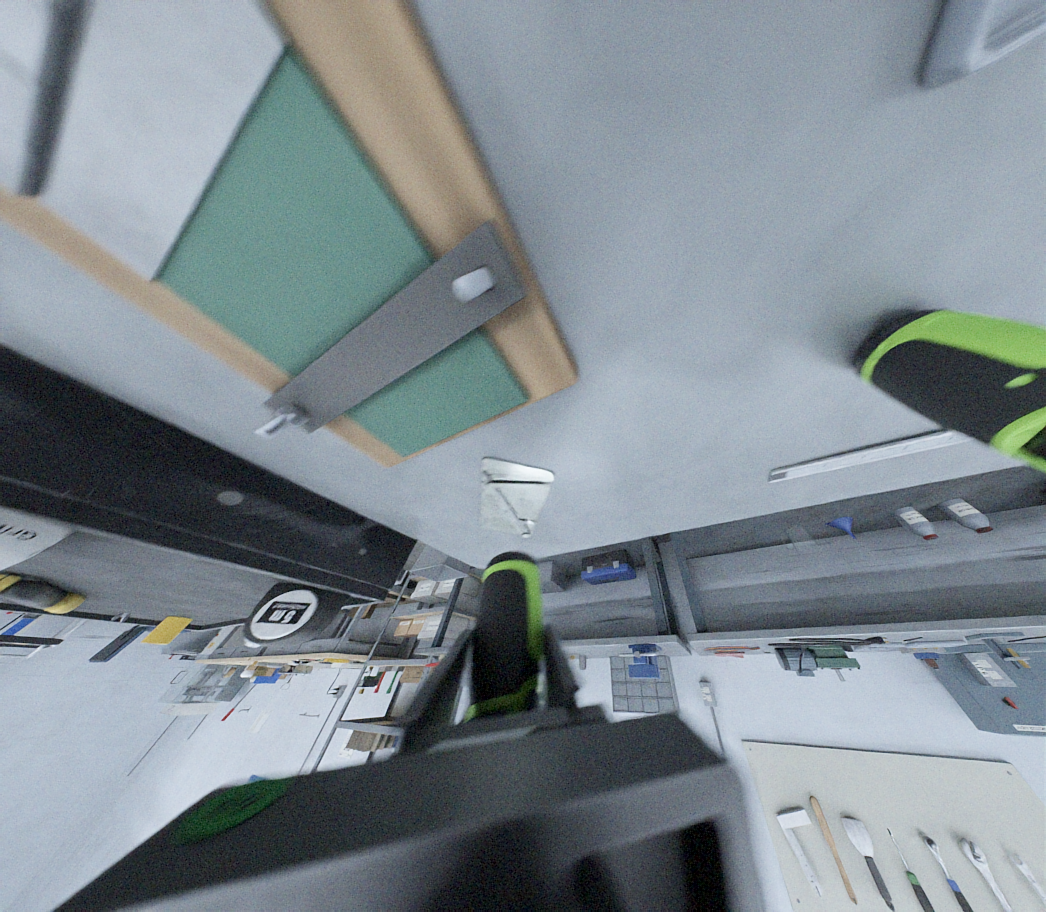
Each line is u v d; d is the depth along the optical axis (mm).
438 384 135
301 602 283
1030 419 83
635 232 103
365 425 158
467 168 81
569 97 79
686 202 96
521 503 256
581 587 2276
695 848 50
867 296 119
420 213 89
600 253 108
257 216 87
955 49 68
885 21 70
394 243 92
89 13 60
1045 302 120
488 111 81
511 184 93
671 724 58
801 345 136
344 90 71
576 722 64
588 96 79
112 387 160
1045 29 63
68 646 3490
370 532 334
